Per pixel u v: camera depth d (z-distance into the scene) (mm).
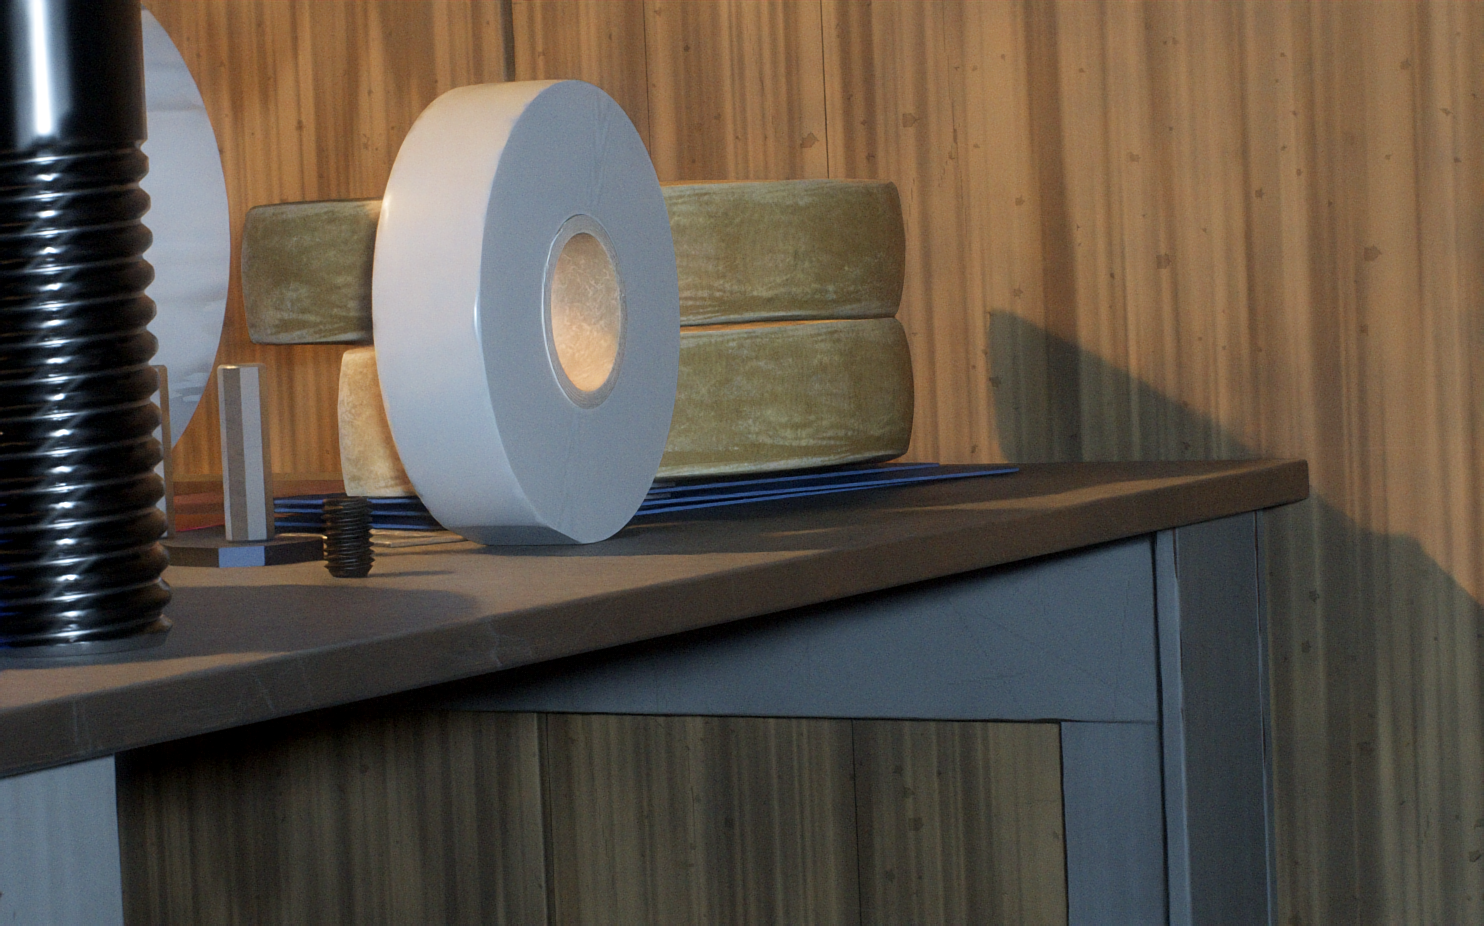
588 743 937
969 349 885
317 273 779
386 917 967
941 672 874
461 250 660
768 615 892
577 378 701
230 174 972
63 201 534
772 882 917
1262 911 840
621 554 668
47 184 533
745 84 906
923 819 899
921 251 889
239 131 970
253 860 984
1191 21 856
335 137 958
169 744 993
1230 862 826
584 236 696
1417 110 835
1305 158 847
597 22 923
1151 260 864
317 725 972
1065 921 884
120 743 499
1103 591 855
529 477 673
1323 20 843
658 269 720
